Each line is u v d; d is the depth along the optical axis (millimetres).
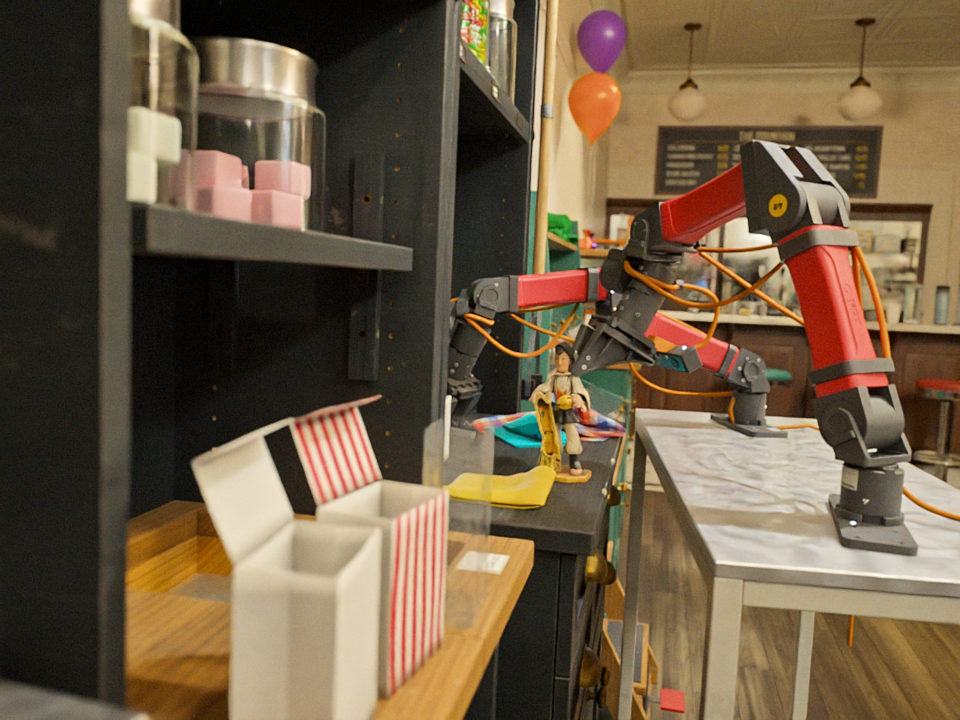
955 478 5219
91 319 384
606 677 1379
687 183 7520
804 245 935
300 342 906
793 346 5379
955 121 7005
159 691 518
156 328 904
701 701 794
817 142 7243
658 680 2498
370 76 864
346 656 432
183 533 890
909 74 6979
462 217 1715
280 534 480
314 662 415
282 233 556
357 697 459
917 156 7092
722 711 774
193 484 950
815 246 930
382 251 757
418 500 596
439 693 531
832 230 938
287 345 909
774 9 5678
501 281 1382
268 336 914
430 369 874
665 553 3710
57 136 380
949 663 2704
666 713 2304
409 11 849
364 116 869
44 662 404
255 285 913
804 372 5368
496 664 869
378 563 496
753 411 1502
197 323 933
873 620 3039
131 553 802
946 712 2379
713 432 1469
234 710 420
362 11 861
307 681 417
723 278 7294
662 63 7153
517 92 1669
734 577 762
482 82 1236
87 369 386
